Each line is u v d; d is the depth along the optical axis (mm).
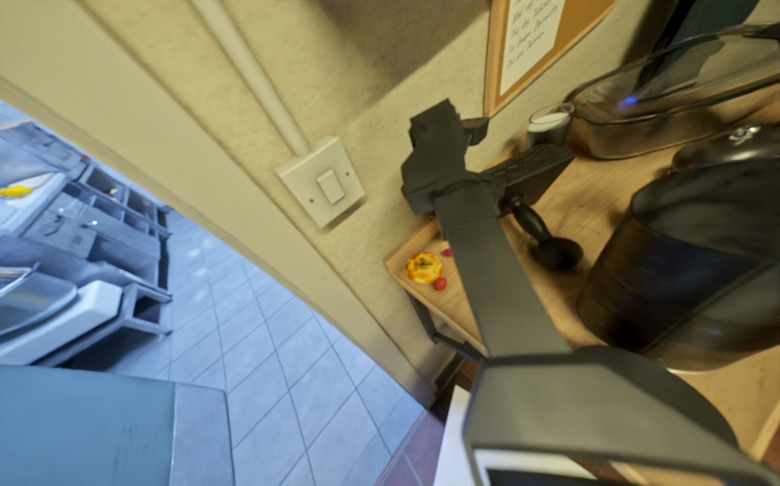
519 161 404
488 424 133
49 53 186
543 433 126
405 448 1063
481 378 141
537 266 419
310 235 356
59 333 1776
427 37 348
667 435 120
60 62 188
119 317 1888
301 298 432
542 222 407
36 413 940
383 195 415
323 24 268
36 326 1785
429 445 1044
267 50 249
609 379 129
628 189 469
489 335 153
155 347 2008
